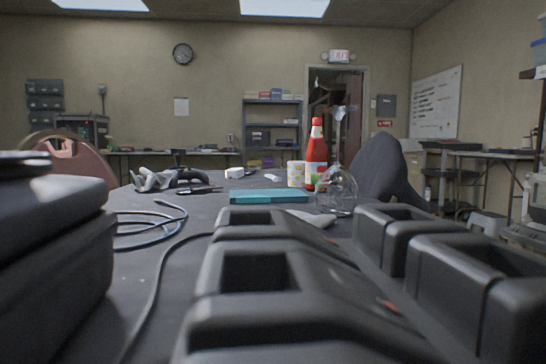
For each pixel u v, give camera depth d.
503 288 0.168
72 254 0.214
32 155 0.222
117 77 4.580
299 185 1.040
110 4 4.047
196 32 4.592
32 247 0.312
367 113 4.949
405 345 0.149
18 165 0.229
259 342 0.137
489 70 3.274
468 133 3.604
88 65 4.525
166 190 0.968
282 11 4.254
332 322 0.140
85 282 0.238
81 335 0.246
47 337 0.185
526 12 2.833
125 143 4.710
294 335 0.139
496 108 3.182
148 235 0.508
